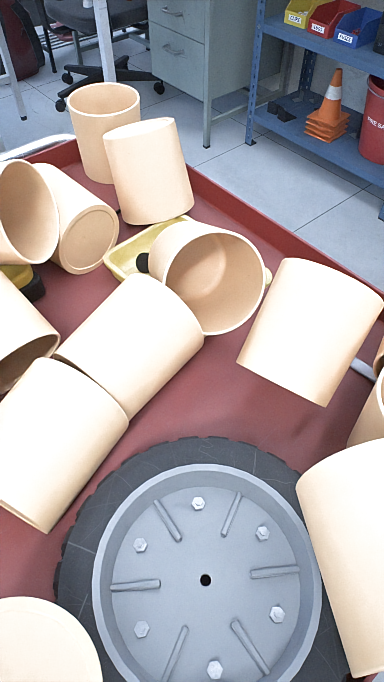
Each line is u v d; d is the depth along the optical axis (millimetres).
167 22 1912
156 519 283
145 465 282
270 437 343
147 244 462
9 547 296
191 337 330
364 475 206
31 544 297
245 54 1982
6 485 250
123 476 278
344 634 194
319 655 223
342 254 1687
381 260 1666
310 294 300
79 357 299
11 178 378
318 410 357
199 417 354
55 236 394
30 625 200
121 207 473
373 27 1592
